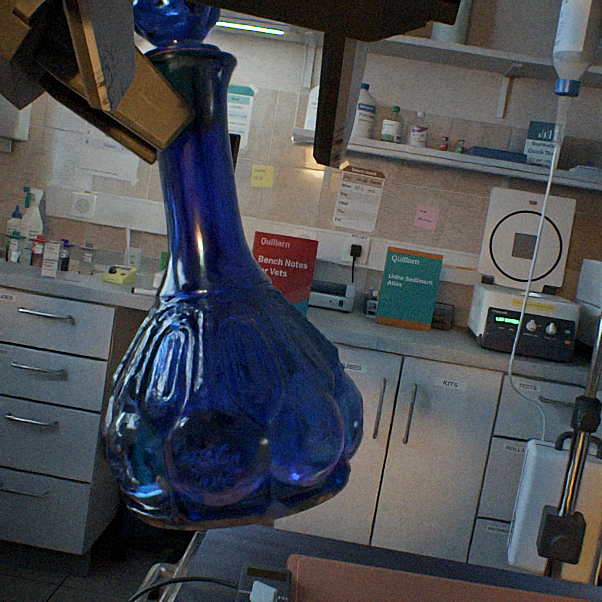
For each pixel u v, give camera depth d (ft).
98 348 7.756
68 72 1.048
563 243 8.690
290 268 7.761
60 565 8.258
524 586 3.678
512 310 7.791
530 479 4.291
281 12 0.643
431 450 7.632
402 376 7.579
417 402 7.594
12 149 9.585
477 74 9.150
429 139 9.237
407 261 8.319
